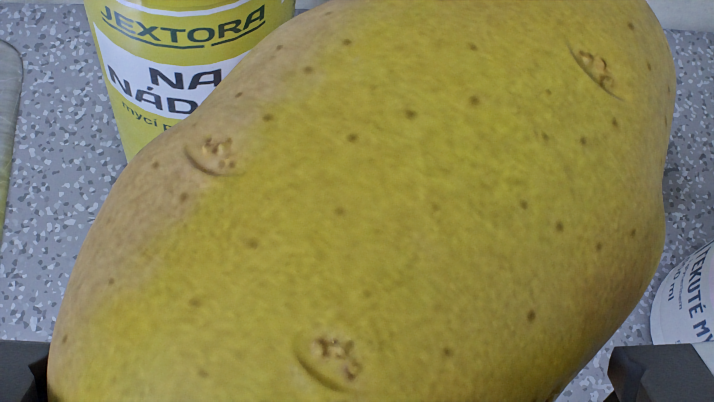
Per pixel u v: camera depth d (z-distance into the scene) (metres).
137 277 0.088
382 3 0.106
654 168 0.108
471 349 0.087
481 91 0.098
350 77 0.098
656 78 0.112
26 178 0.370
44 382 0.099
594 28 0.107
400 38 0.101
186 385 0.082
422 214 0.090
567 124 0.100
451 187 0.092
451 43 0.101
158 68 0.254
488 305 0.089
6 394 0.091
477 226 0.091
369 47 0.101
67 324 0.092
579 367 0.105
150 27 0.234
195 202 0.092
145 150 0.102
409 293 0.086
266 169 0.091
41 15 0.403
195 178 0.093
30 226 0.361
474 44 0.101
